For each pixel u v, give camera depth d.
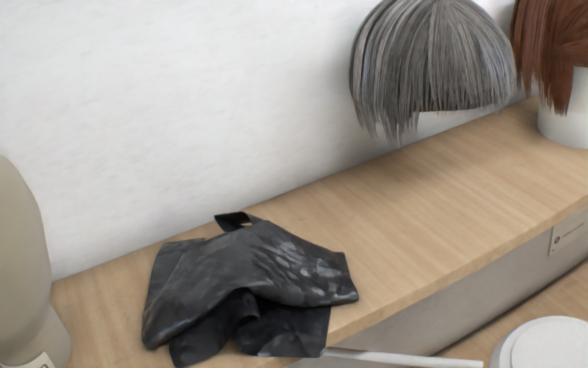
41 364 0.540
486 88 0.581
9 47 0.567
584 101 0.754
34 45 0.580
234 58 0.700
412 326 1.107
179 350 0.570
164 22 0.640
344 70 0.780
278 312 0.607
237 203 0.795
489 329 1.220
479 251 0.644
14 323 0.479
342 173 0.843
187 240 0.746
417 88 0.597
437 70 0.576
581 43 0.677
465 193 0.750
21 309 0.482
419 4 0.603
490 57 0.572
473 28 0.575
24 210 0.491
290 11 0.706
